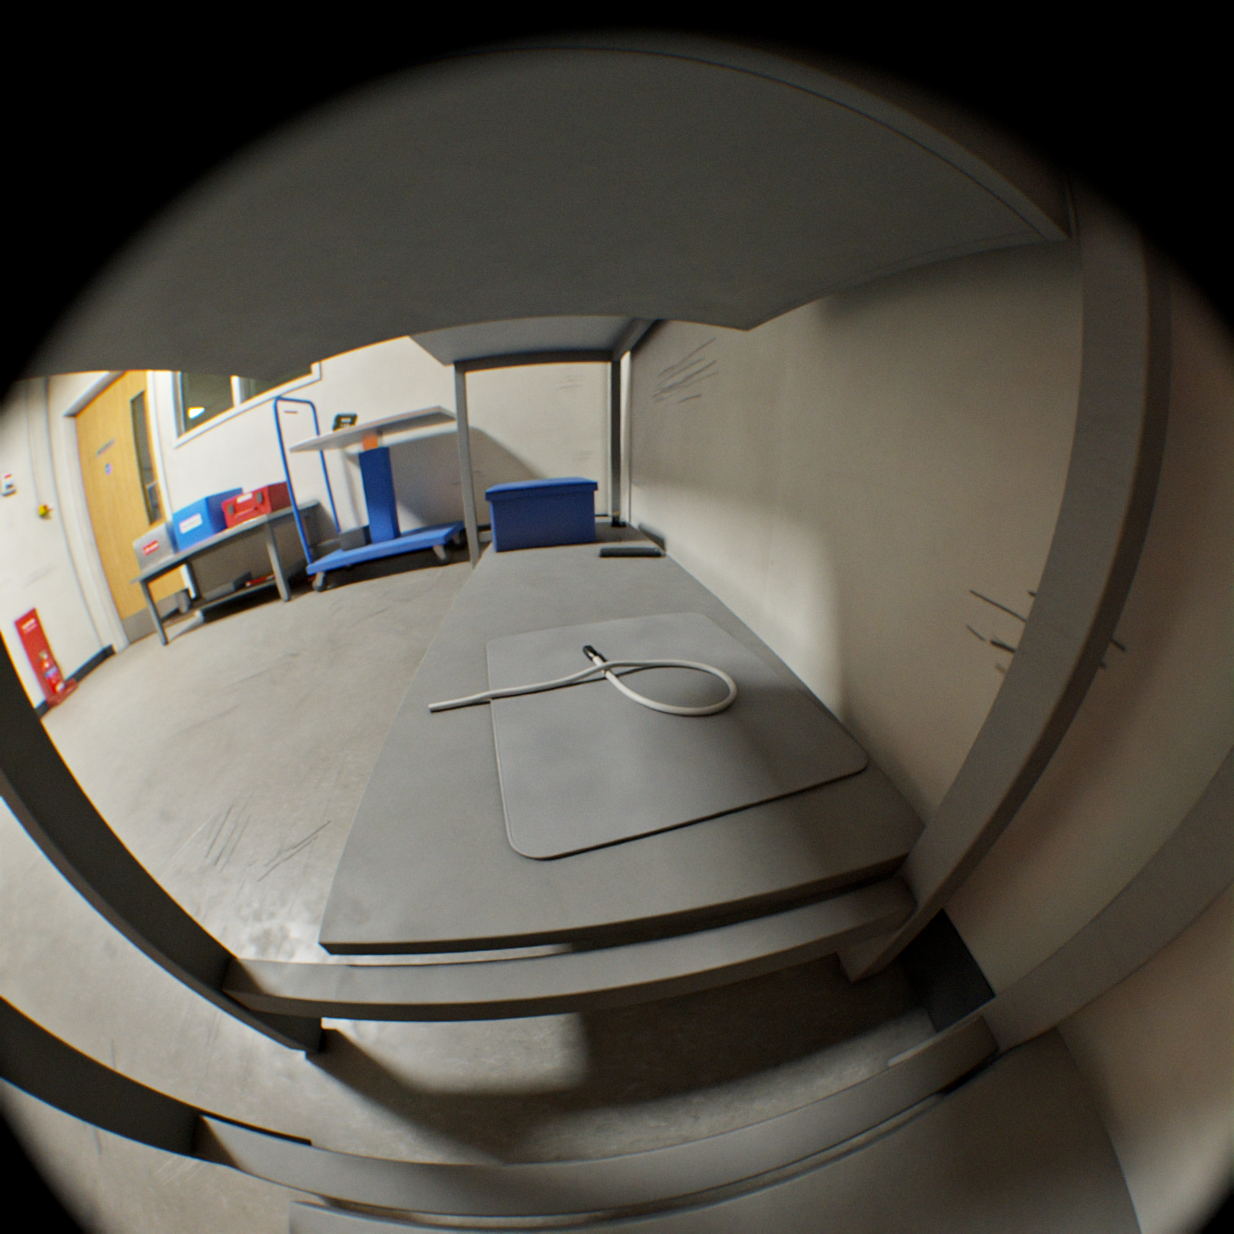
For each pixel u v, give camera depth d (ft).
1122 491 0.273
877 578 1.227
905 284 0.589
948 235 0.234
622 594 2.360
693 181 0.273
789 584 1.800
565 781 1.122
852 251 0.412
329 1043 0.969
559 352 3.547
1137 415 0.186
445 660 1.719
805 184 0.233
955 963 0.994
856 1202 0.373
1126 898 0.359
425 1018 0.759
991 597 0.802
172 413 2.942
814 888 0.914
